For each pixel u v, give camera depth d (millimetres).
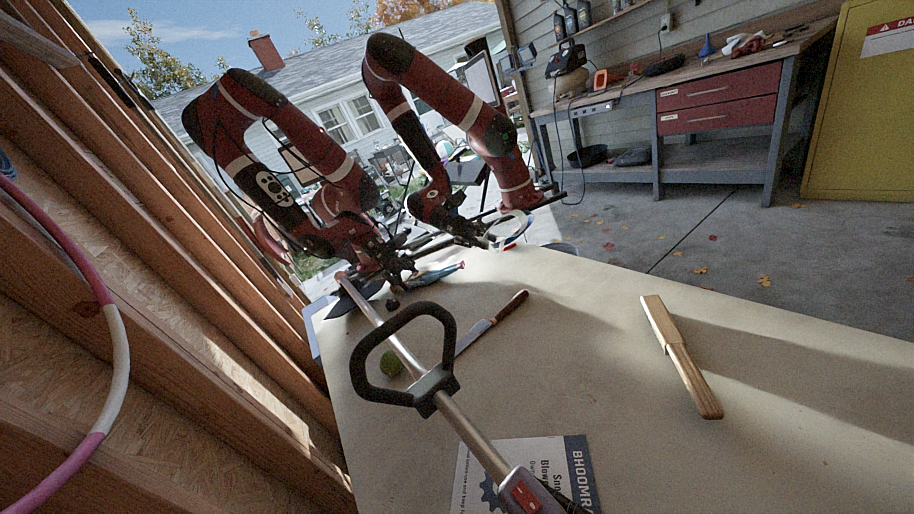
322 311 1179
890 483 315
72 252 551
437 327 820
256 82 720
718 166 1936
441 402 454
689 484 370
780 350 458
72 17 1706
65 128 1026
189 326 943
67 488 375
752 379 439
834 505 316
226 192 3278
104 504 399
